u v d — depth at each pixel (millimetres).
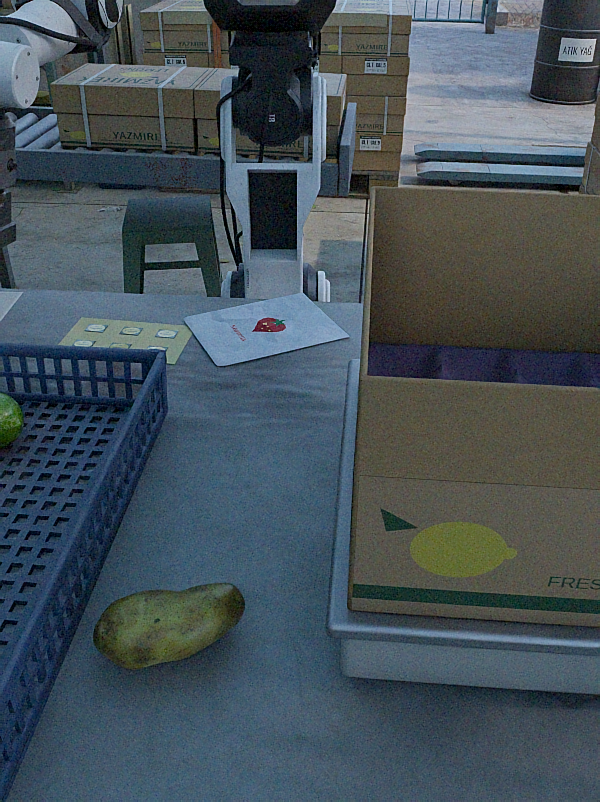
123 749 472
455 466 396
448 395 372
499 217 615
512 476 396
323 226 3437
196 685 511
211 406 789
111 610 507
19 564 598
